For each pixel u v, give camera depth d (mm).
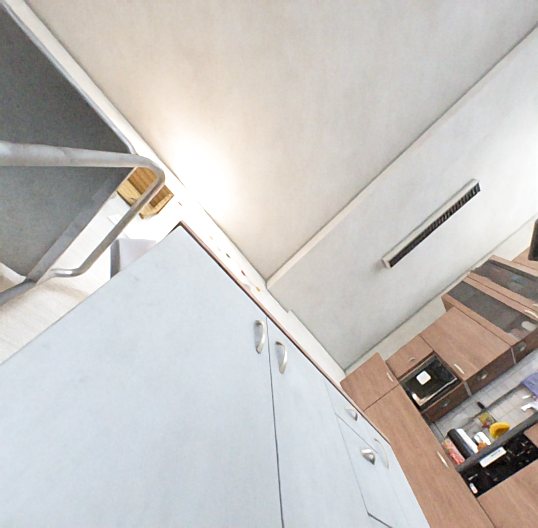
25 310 536
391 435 2086
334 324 3119
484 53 2155
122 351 247
